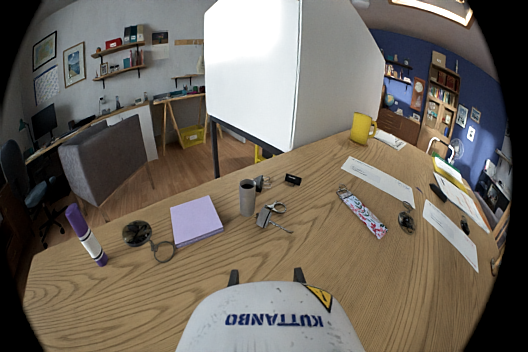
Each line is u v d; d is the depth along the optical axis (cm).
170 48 193.3
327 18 37.2
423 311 7.7
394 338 7.3
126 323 9.0
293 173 33.7
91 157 70.4
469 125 98.3
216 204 25.3
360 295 12.7
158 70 196.9
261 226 20.9
